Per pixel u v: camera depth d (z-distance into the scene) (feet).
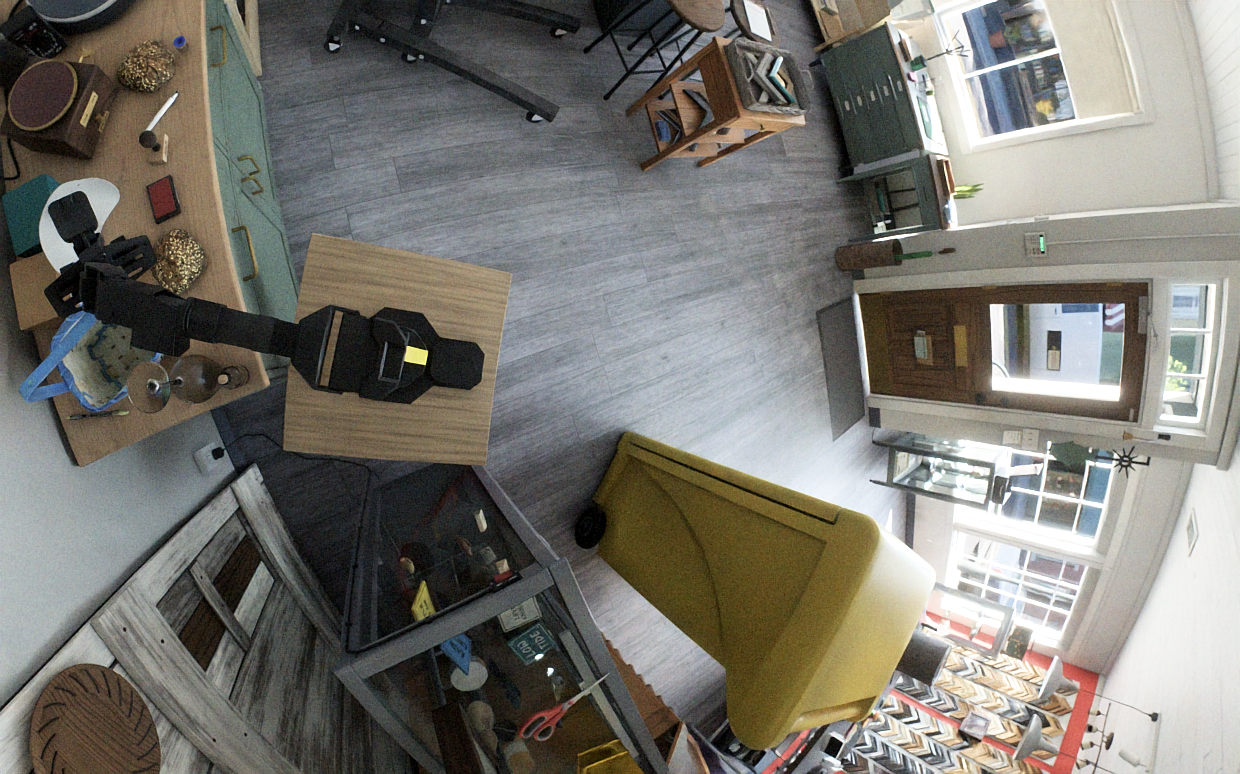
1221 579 2.844
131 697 0.876
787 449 8.929
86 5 0.759
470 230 5.073
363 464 4.550
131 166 1.271
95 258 0.794
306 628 3.227
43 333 1.050
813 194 8.961
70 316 0.988
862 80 7.881
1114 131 5.020
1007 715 8.175
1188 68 3.134
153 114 1.285
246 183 2.395
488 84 4.551
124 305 0.822
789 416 8.867
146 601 1.292
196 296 1.634
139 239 0.991
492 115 5.025
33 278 0.880
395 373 1.515
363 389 1.398
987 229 6.790
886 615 3.355
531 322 5.648
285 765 1.635
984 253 7.029
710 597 3.930
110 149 1.164
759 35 4.813
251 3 2.683
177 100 1.356
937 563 12.917
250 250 2.052
